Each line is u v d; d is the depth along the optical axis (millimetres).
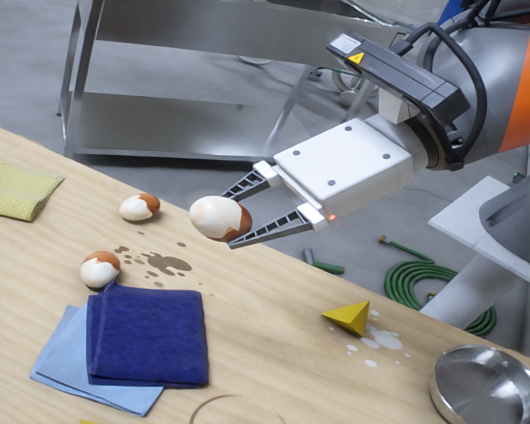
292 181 453
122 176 1977
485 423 573
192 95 2706
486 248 922
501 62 419
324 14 1650
